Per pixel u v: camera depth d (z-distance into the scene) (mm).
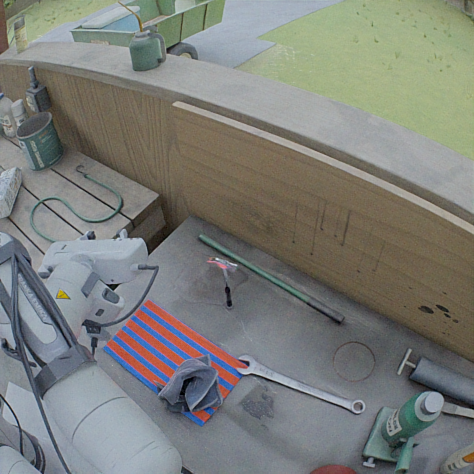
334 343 825
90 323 593
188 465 662
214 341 840
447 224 583
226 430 712
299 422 717
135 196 1137
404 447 562
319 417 720
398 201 622
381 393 742
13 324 382
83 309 547
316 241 832
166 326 862
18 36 1191
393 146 681
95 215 1095
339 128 717
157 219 1185
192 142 860
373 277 794
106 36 2603
